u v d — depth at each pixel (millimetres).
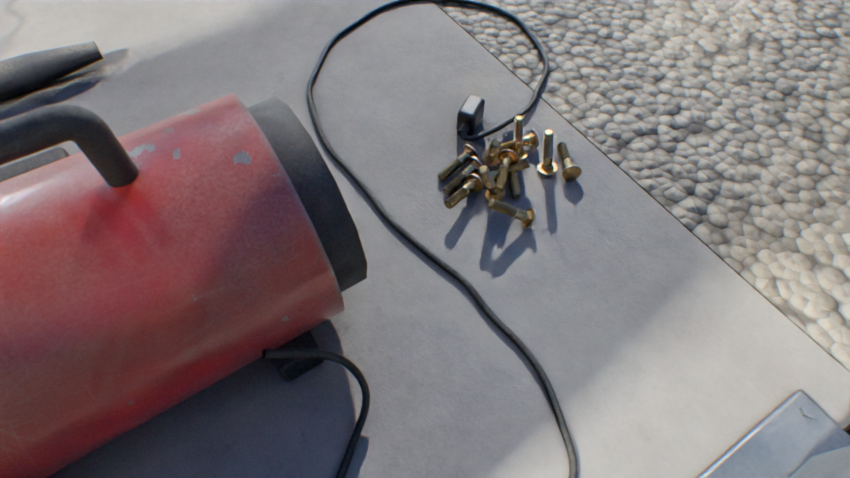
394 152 630
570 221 574
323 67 716
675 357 488
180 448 442
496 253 551
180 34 756
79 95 684
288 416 457
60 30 759
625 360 486
